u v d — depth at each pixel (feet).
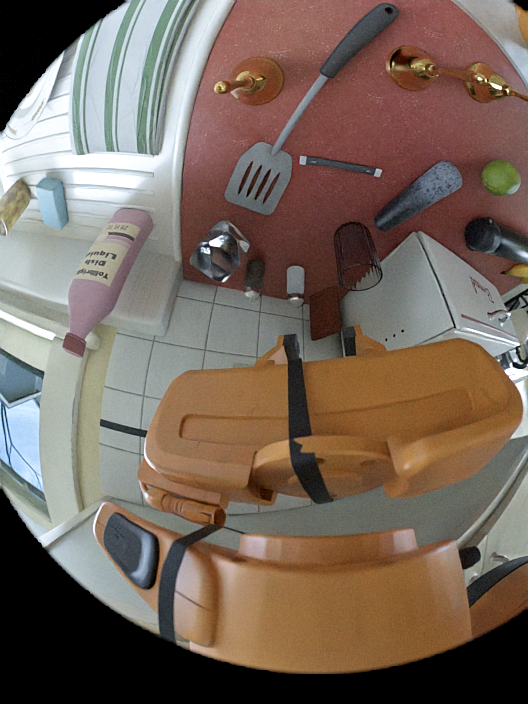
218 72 0.382
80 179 0.520
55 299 0.639
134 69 0.219
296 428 0.227
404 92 0.489
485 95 0.367
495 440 0.168
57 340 0.665
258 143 0.671
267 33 0.280
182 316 1.264
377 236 1.180
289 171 0.797
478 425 0.185
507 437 0.171
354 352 0.517
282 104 0.546
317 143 0.703
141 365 0.993
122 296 0.914
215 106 0.503
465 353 0.333
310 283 1.555
